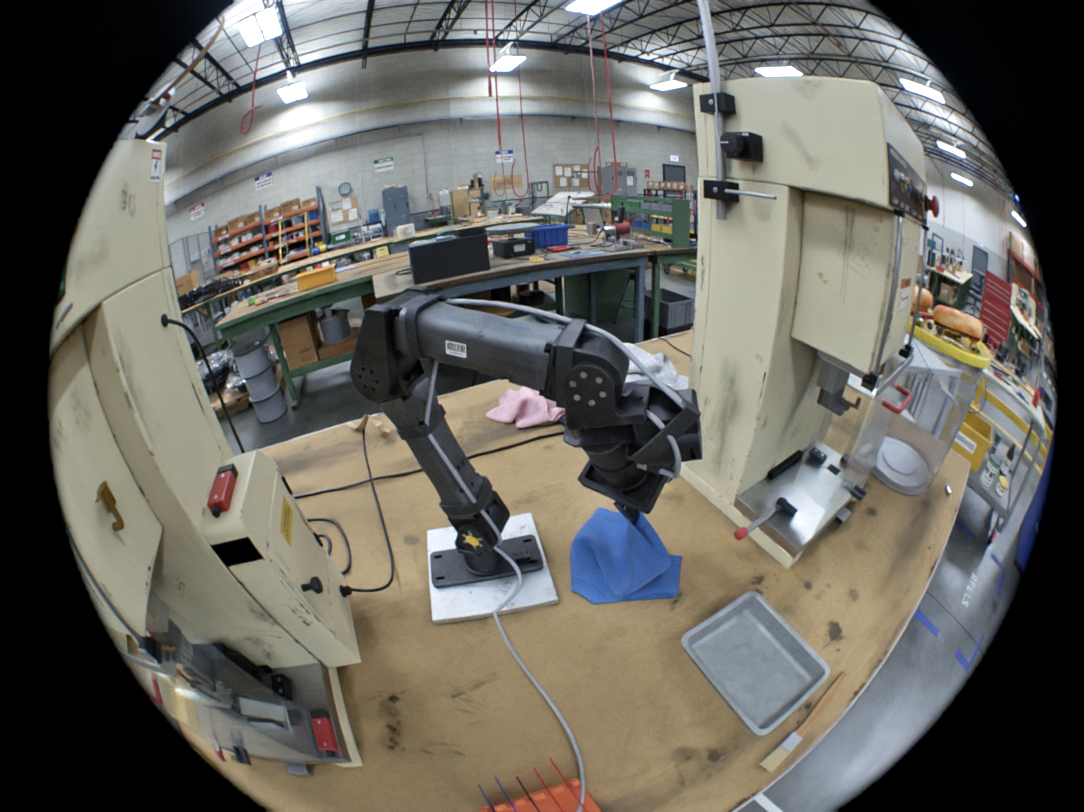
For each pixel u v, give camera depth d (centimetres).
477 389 118.2
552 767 31.9
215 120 482.2
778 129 36.0
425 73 709.4
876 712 57.5
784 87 31.4
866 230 34.0
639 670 44.5
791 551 53.7
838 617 43.7
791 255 44.6
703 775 27.5
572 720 38.4
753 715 33.8
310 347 262.8
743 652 43.4
